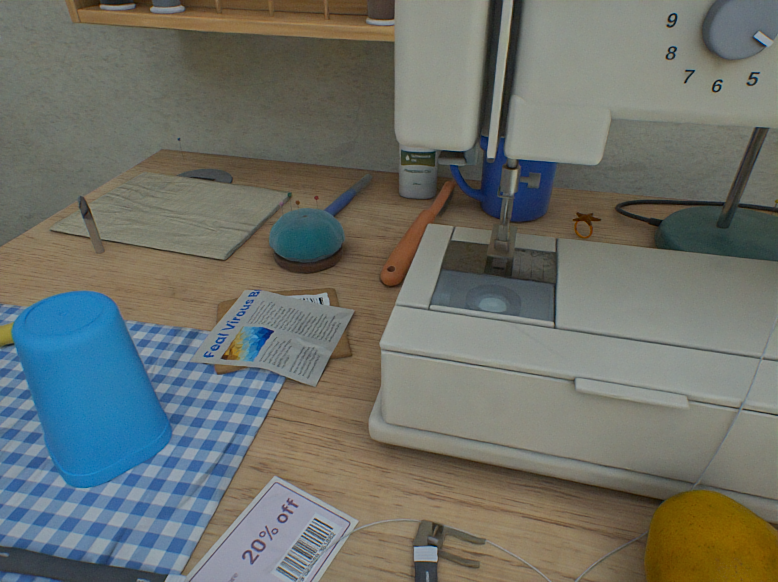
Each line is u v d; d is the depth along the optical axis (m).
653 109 0.232
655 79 0.226
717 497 0.263
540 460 0.316
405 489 0.328
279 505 0.319
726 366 0.278
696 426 0.273
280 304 0.465
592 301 0.321
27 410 0.379
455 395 0.301
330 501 0.322
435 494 0.325
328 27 0.497
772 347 0.288
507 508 0.318
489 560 0.294
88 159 0.844
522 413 0.296
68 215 0.612
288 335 0.432
